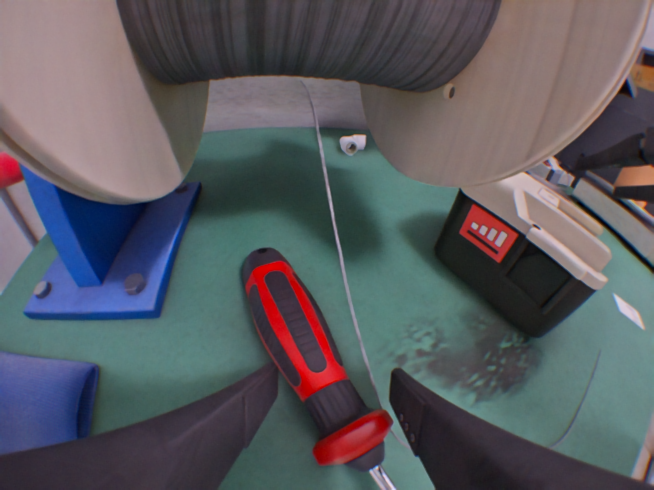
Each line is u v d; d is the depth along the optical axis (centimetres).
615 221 31.3
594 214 40.7
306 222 19.0
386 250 17.4
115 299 9.9
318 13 5.9
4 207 23.6
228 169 26.0
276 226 18.2
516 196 10.7
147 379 8.0
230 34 6.1
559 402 8.1
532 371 10.0
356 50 8.0
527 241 10.5
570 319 13.1
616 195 15.8
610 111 38.8
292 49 7.6
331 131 44.5
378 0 5.5
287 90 39.8
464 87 9.2
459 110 10.0
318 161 30.0
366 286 14.5
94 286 10.0
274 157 29.9
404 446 7.5
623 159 9.7
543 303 10.7
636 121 30.3
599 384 8.3
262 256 11.7
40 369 5.1
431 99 11.8
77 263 8.8
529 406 8.3
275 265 11.3
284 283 10.3
